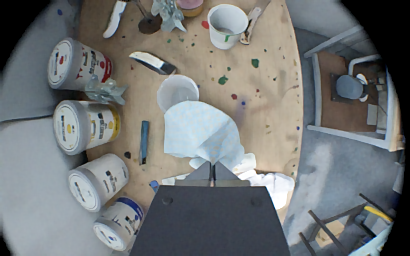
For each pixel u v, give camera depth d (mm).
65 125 175
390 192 1045
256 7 174
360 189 1110
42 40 125
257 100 253
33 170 166
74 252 224
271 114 259
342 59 604
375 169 985
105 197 235
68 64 141
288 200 318
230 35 164
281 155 283
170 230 56
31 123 161
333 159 1044
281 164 289
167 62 244
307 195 1196
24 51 94
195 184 98
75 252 227
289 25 186
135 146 306
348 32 290
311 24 593
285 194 295
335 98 712
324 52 630
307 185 1160
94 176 220
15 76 95
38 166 181
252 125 270
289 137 269
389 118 225
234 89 252
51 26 130
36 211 156
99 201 215
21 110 127
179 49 234
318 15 454
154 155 308
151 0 192
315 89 786
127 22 213
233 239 50
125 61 247
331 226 984
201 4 171
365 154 959
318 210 1251
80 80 184
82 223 286
